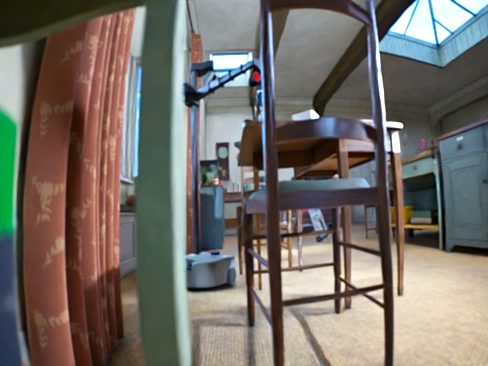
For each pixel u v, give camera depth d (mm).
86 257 580
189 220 2622
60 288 433
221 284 1552
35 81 467
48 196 439
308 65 4255
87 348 498
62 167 461
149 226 234
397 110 5798
